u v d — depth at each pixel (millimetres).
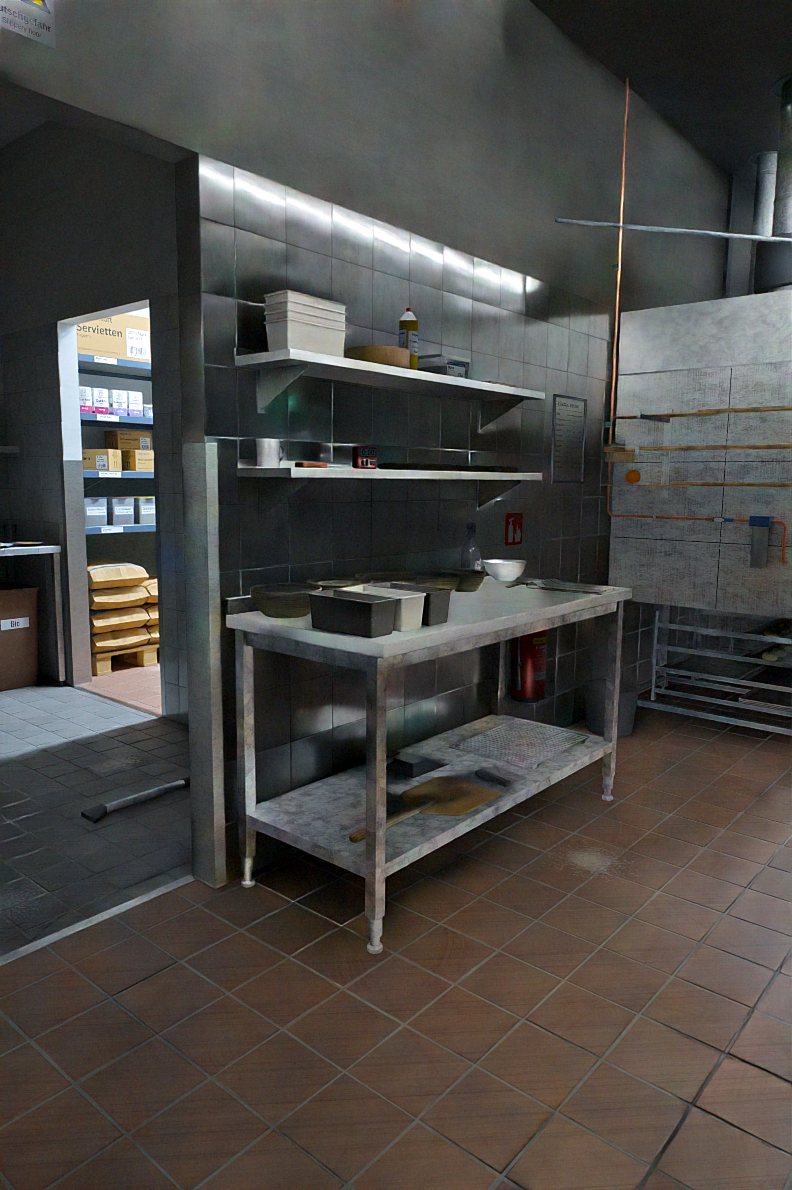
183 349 2389
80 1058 1811
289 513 2641
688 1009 1999
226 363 2394
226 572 2469
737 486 3733
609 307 4187
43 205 4686
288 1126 1625
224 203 2334
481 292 3326
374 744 2135
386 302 2896
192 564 2464
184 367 2395
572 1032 1911
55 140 4530
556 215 3707
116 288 4282
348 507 2850
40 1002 2002
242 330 2426
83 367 5524
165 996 2030
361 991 2058
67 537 4898
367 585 2444
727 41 3678
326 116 2595
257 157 2406
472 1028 1921
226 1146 1576
